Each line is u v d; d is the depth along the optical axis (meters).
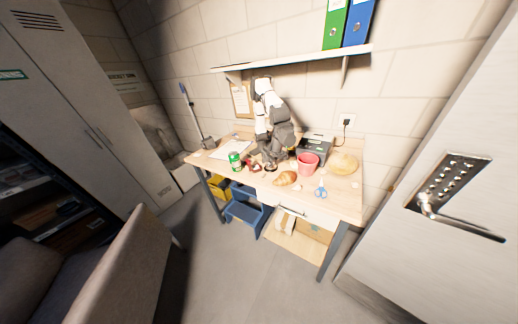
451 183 0.335
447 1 0.491
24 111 0.848
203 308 0.984
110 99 1.139
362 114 0.795
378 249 0.601
